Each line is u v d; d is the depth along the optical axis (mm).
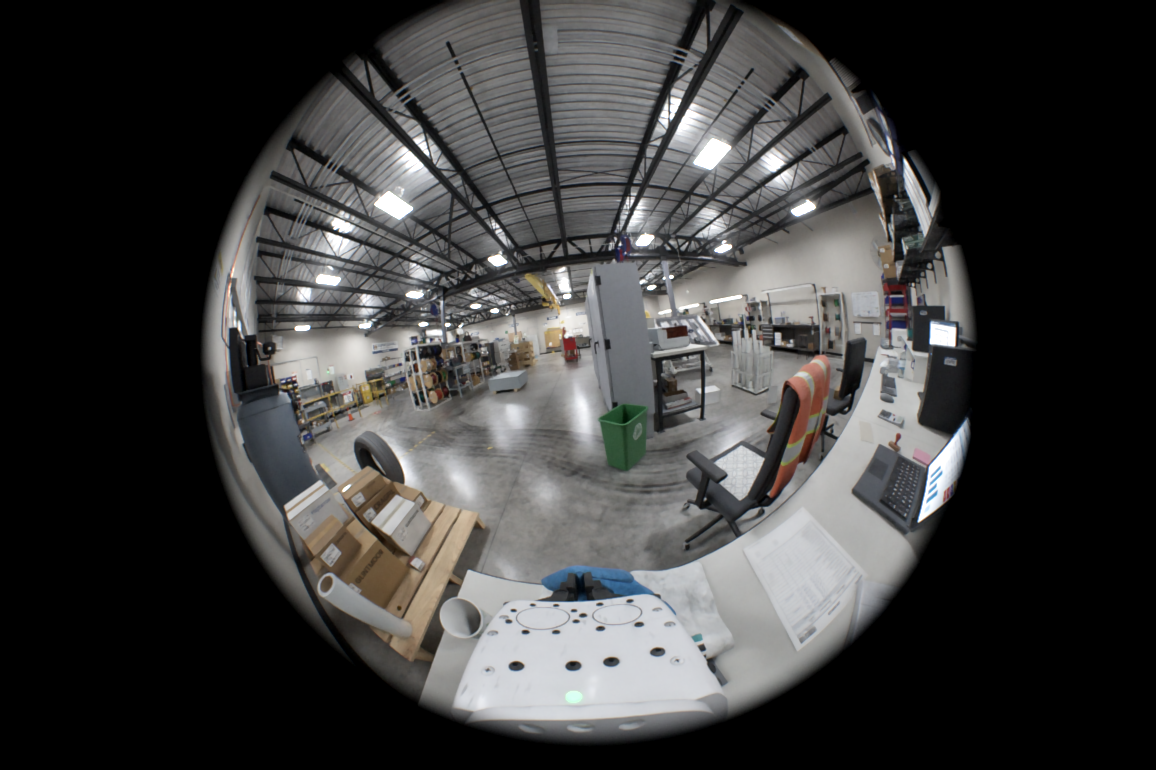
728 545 191
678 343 2199
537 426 2817
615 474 1557
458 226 3113
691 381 3756
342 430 1687
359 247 1420
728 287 7277
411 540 393
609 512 1101
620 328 1902
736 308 7075
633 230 5346
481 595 117
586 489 1402
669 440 1928
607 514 1083
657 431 2173
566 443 2248
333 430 1486
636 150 1826
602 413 3033
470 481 1450
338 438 1295
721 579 115
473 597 104
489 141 1168
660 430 2152
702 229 4734
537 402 3988
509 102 580
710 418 2130
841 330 1805
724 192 2321
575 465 1779
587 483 1482
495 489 1385
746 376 2543
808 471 587
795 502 175
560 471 1695
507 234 4288
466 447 2159
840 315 1762
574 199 3385
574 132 1376
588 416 2993
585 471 1664
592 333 3314
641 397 1988
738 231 4335
